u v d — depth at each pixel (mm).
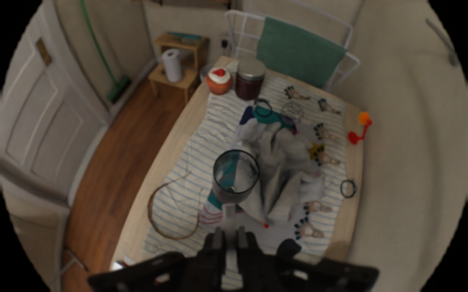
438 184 139
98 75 1046
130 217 355
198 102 508
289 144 410
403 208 227
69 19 492
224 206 122
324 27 877
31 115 530
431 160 178
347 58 812
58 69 667
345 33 835
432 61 166
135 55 1371
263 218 338
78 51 737
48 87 637
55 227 764
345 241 359
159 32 1350
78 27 616
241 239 104
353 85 686
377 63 479
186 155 434
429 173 176
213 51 1403
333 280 51
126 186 1178
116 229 1021
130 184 1189
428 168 183
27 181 518
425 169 193
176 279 72
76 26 593
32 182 580
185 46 1151
